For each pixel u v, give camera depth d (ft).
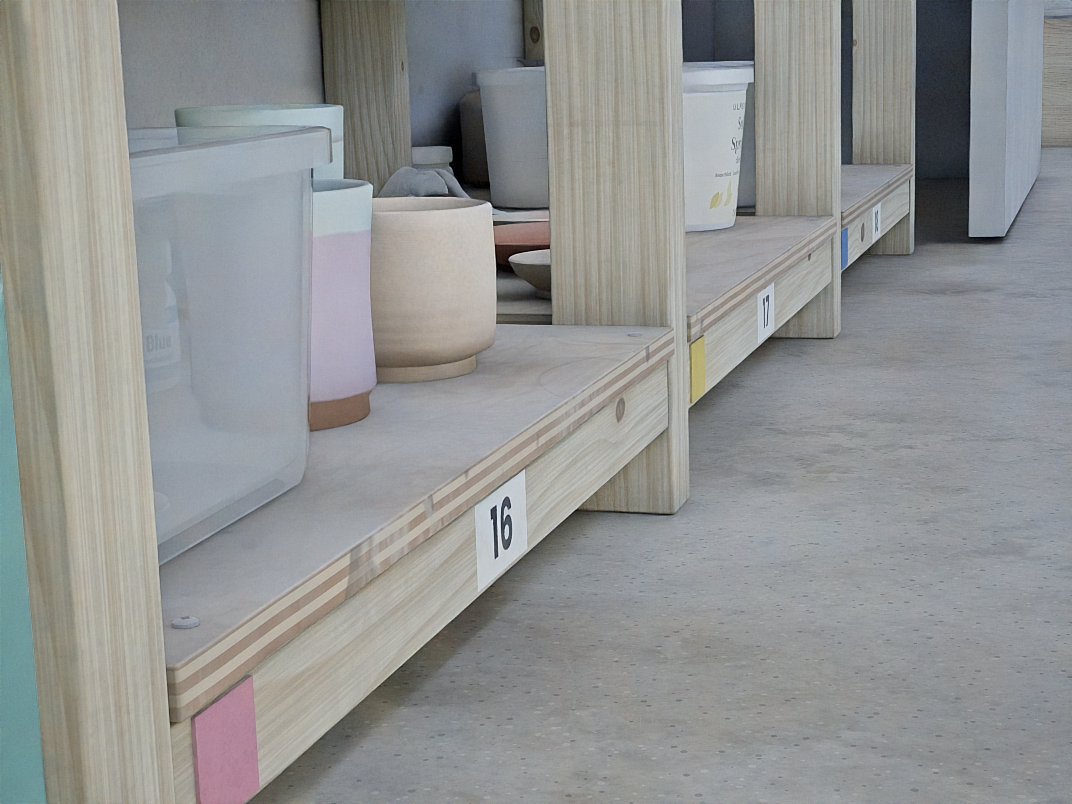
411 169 4.887
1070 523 3.073
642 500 3.212
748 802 2.002
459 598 2.170
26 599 0.911
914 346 4.817
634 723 2.241
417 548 2.034
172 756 1.513
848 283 6.047
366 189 2.387
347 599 1.851
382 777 2.101
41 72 1.293
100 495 1.382
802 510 3.209
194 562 1.787
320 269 2.337
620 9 3.063
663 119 3.076
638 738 2.193
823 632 2.557
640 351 2.916
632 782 2.065
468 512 2.193
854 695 2.312
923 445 3.677
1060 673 2.368
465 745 2.188
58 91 1.314
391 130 5.220
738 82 4.573
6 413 0.891
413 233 2.623
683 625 2.606
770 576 2.827
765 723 2.228
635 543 3.034
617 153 3.110
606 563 2.924
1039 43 9.386
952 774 2.060
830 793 2.019
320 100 5.252
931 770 2.073
